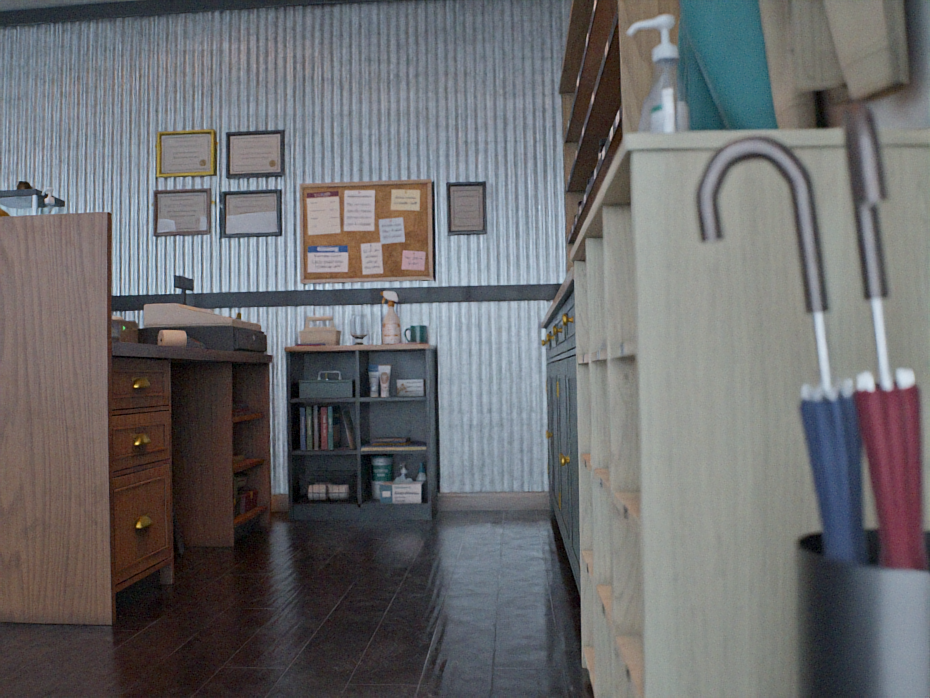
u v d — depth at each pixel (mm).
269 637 2022
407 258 3986
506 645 1938
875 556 838
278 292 4008
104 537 2131
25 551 2142
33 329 2159
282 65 4062
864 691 673
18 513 2146
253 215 4037
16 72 4140
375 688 1677
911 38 978
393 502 3709
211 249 4063
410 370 3958
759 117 1289
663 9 1891
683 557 901
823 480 696
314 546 3135
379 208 4002
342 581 2584
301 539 3276
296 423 3822
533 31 4013
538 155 3994
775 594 894
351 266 4001
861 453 688
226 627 2107
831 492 694
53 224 2164
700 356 906
